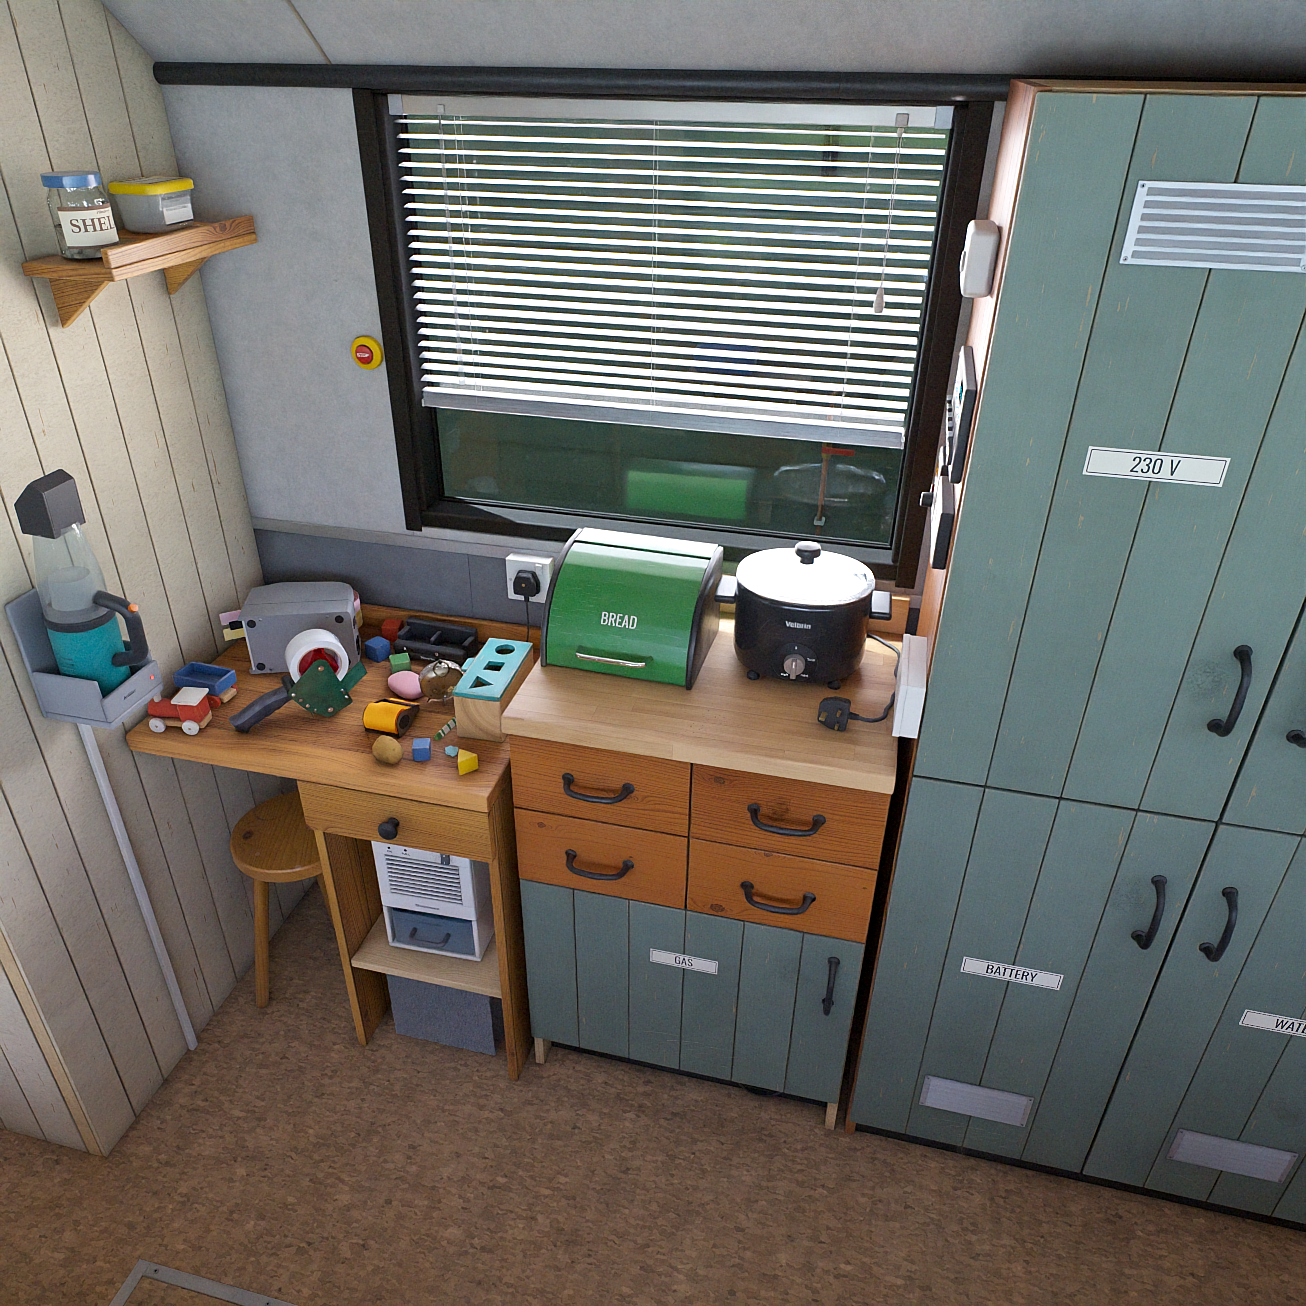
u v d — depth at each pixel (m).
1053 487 1.193
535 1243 1.729
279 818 2.037
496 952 1.961
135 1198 1.790
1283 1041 1.522
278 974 2.225
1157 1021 1.562
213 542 1.919
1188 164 1.002
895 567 1.747
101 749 1.703
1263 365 1.074
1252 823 1.350
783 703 1.588
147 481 1.724
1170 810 1.371
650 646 1.611
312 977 2.218
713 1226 1.757
